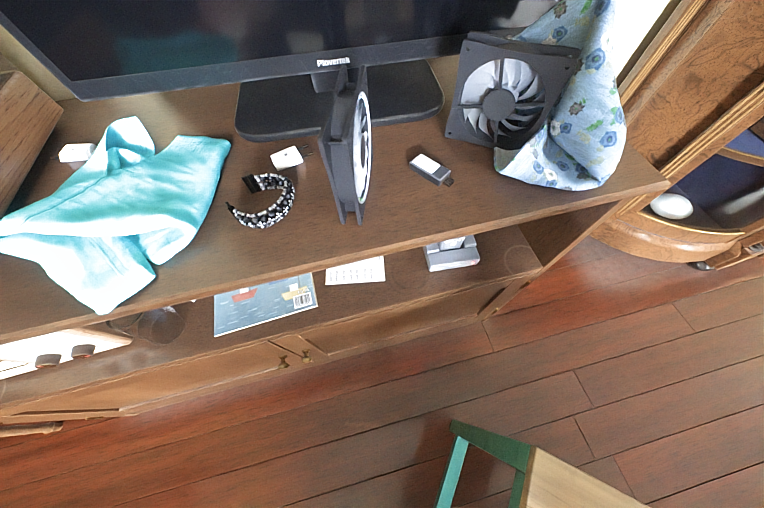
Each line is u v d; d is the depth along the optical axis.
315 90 0.428
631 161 0.356
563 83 0.279
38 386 0.485
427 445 0.799
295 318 0.533
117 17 0.304
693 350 0.905
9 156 0.343
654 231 0.915
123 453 0.812
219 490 0.762
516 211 0.321
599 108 0.285
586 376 0.876
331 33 0.352
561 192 0.334
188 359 0.511
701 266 1.013
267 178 0.333
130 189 0.334
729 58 0.583
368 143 0.335
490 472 0.764
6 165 0.338
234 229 0.321
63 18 0.297
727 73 0.595
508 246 0.599
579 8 0.280
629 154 0.363
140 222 0.292
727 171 0.886
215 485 0.768
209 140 0.392
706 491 0.730
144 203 0.313
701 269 1.018
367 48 0.375
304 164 0.372
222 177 0.364
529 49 0.279
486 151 0.374
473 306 0.752
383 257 0.594
